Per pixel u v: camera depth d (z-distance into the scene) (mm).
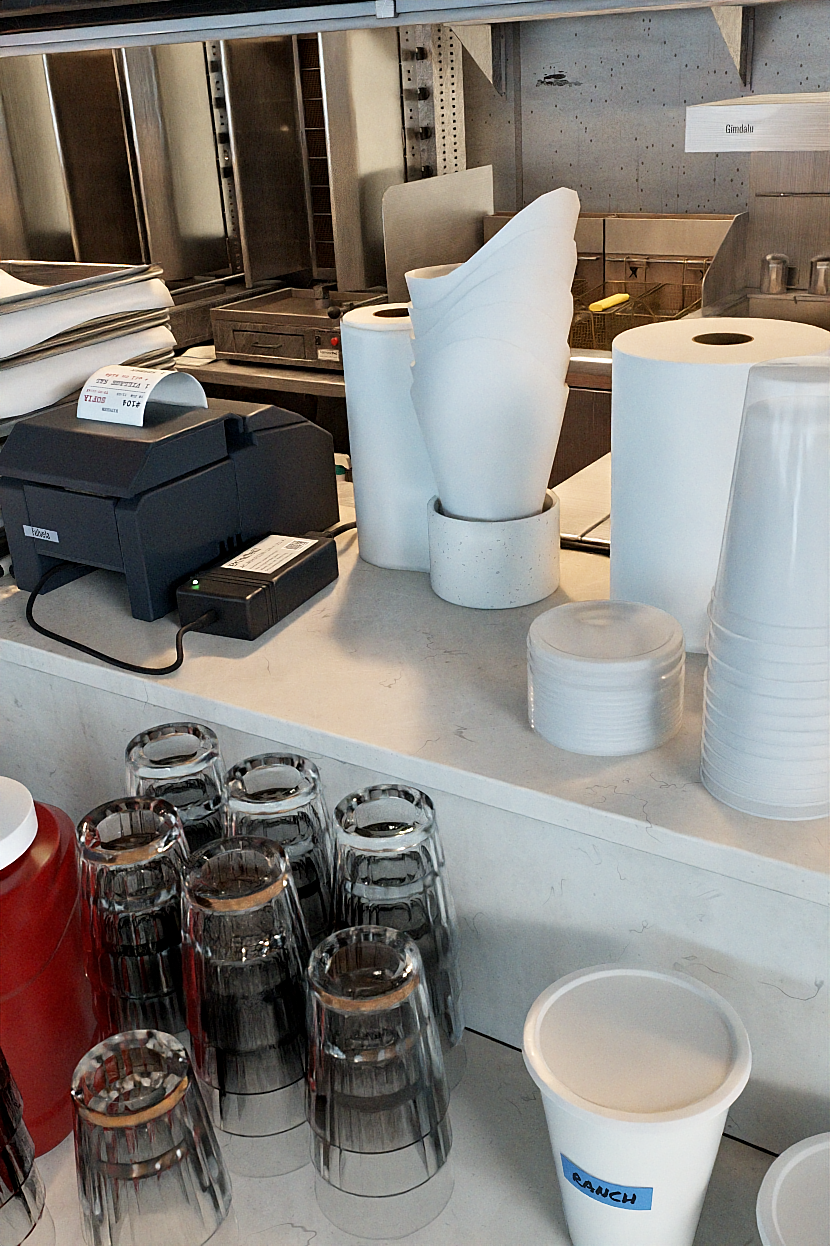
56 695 970
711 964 712
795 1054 704
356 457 1026
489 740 773
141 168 3795
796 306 3230
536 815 722
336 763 822
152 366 1221
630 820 686
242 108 3630
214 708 846
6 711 1018
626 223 3457
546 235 834
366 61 3384
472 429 892
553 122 3679
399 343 956
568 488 1257
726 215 3373
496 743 769
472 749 764
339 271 3522
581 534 1137
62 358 1112
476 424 889
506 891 781
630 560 876
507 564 937
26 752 1025
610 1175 624
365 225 3519
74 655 921
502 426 888
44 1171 760
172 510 955
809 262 3265
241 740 867
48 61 3830
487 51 3616
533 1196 724
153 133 3767
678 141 3501
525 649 888
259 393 4637
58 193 4363
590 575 1007
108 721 945
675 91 3453
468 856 787
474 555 937
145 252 4087
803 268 3279
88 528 960
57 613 996
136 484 922
